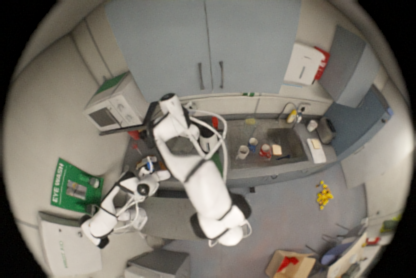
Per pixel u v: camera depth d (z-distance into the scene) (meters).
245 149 0.971
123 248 0.712
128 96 0.541
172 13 0.239
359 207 0.905
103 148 0.809
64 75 0.306
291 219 1.336
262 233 1.318
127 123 0.687
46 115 0.233
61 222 0.205
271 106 1.049
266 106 1.054
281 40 0.310
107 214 0.367
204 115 1.175
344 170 1.433
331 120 0.926
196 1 0.205
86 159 0.607
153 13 0.223
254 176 0.900
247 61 0.428
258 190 1.653
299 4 0.130
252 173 0.914
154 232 0.846
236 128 1.144
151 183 0.535
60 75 0.270
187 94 0.594
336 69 0.418
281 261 0.845
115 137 0.979
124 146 1.118
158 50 0.369
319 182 1.520
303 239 1.104
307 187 1.532
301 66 0.523
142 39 0.309
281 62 0.404
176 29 0.301
